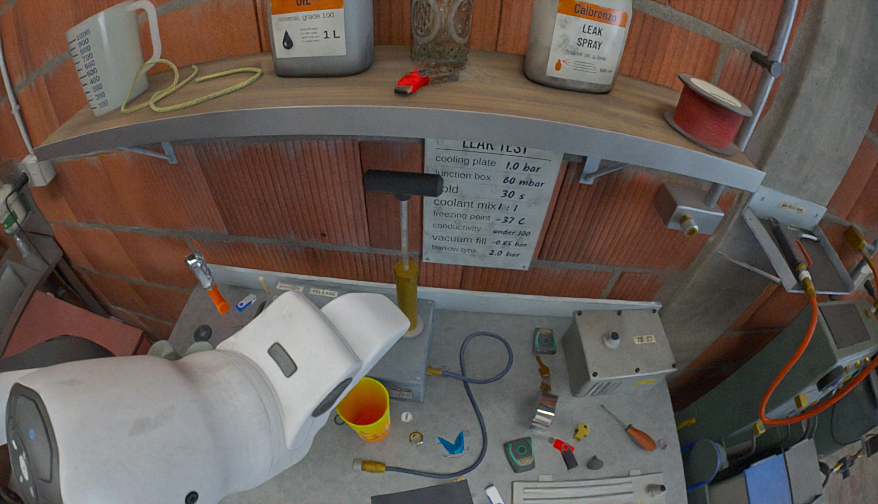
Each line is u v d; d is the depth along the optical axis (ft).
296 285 2.134
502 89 0.995
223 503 1.415
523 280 2.414
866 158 1.220
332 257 2.355
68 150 0.877
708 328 2.671
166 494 0.277
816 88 1.026
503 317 2.471
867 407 1.490
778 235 1.537
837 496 2.599
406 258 1.564
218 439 0.404
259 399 0.527
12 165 1.639
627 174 1.727
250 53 1.349
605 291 2.447
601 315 2.106
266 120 0.858
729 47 1.119
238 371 0.536
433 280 2.462
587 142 0.859
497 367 2.200
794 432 2.208
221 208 2.083
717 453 2.049
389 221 2.088
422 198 1.952
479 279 2.433
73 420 0.207
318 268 2.450
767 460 1.869
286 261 2.428
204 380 0.463
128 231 2.313
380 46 1.312
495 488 1.635
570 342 2.169
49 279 3.346
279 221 2.142
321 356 0.602
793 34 0.929
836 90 0.972
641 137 0.861
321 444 1.775
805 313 1.599
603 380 1.813
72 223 2.290
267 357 0.597
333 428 1.852
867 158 1.216
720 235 1.907
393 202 1.983
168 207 2.088
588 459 1.770
